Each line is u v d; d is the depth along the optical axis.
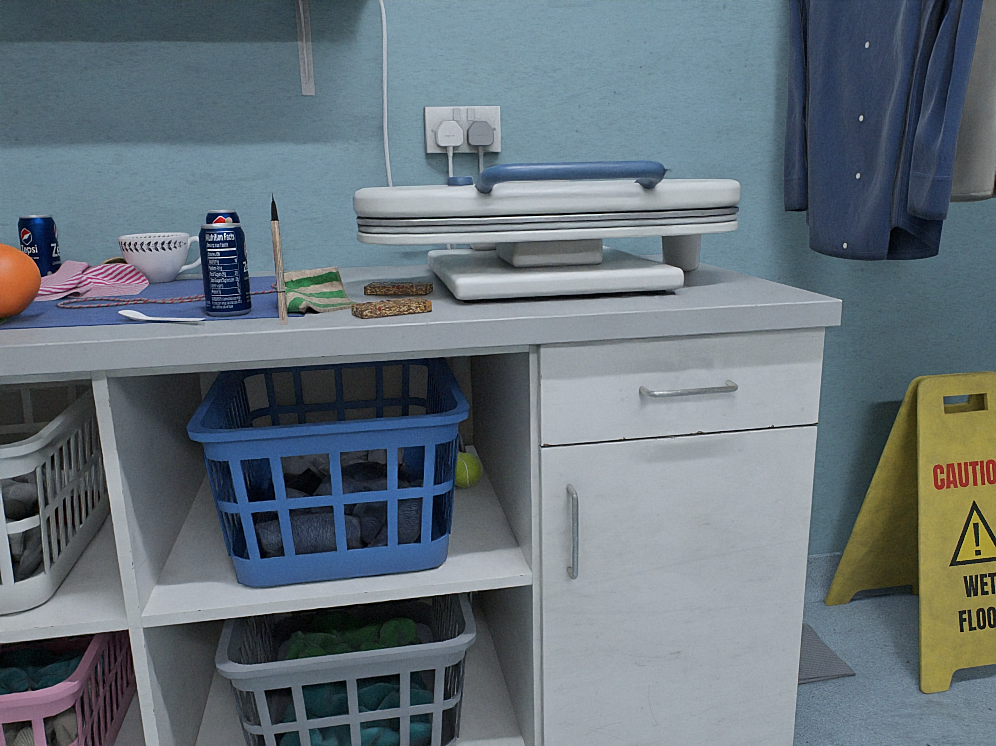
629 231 1.194
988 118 1.331
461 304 1.170
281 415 1.666
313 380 1.661
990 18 1.321
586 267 1.230
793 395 1.184
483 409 1.576
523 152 1.646
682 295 1.205
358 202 1.178
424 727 1.319
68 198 1.516
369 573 1.191
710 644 1.260
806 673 1.714
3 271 1.043
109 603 1.142
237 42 1.505
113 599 1.152
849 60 1.444
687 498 1.192
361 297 1.253
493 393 1.444
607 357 1.118
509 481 1.340
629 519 1.183
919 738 1.524
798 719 1.583
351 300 1.227
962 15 1.178
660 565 1.211
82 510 1.280
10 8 1.428
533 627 1.220
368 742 1.298
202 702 1.453
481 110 1.586
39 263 1.451
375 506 1.265
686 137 1.698
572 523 1.131
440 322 1.045
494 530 1.343
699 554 1.218
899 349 1.908
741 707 1.299
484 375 1.535
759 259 1.792
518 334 1.067
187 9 1.478
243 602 1.136
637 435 1.154
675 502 1.190
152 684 1.142
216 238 1.077
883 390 1.926
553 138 1.650
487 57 1.590
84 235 1.536
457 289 1.144
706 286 1.286
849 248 1.465
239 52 1.510
